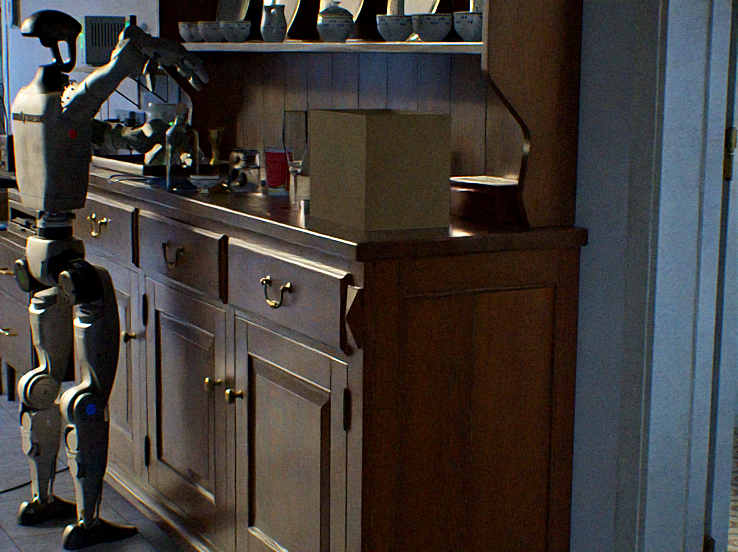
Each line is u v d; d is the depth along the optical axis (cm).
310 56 362.3
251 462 297.4
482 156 293.6
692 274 255.0
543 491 272.7
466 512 264.5
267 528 291.9
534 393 268.1
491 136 290.1
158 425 348.3
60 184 332.1
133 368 361.6
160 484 349.1
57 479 398.4
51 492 363.8
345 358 253.8
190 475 331.2
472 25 264.5
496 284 259.2
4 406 479.1
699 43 247.6
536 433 269.8
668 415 257.3
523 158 262.1
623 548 264.3
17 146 339.6
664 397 256.2
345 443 256.1
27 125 333.9
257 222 277.7
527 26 256.3
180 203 315.1
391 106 326.4
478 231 258.1
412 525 258.9
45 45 334.2
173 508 341.9
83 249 342.0
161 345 341.5
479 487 265.1
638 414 257.6
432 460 258.9
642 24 249.1
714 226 255.8
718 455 268.2
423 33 278.2
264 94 389.5
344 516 258.5
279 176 317.5
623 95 256.3
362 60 337.5
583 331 272.0
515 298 262.5
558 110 262.5
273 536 289.8
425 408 256.4
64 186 333.1
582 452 275.0
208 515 320.9
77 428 337.8
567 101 263.2
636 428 258.4
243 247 288.4
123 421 373.1
